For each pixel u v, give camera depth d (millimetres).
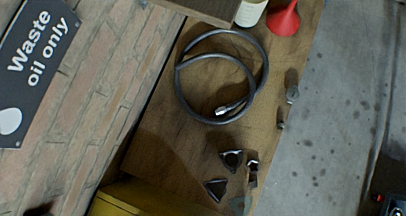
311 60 1614
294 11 750
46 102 327
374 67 1598
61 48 308
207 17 308
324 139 1521
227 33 802
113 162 688
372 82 1580
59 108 364
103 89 479
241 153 714
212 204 709
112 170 710
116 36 449
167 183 722
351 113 1546
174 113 759
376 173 1475
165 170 729
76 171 493
